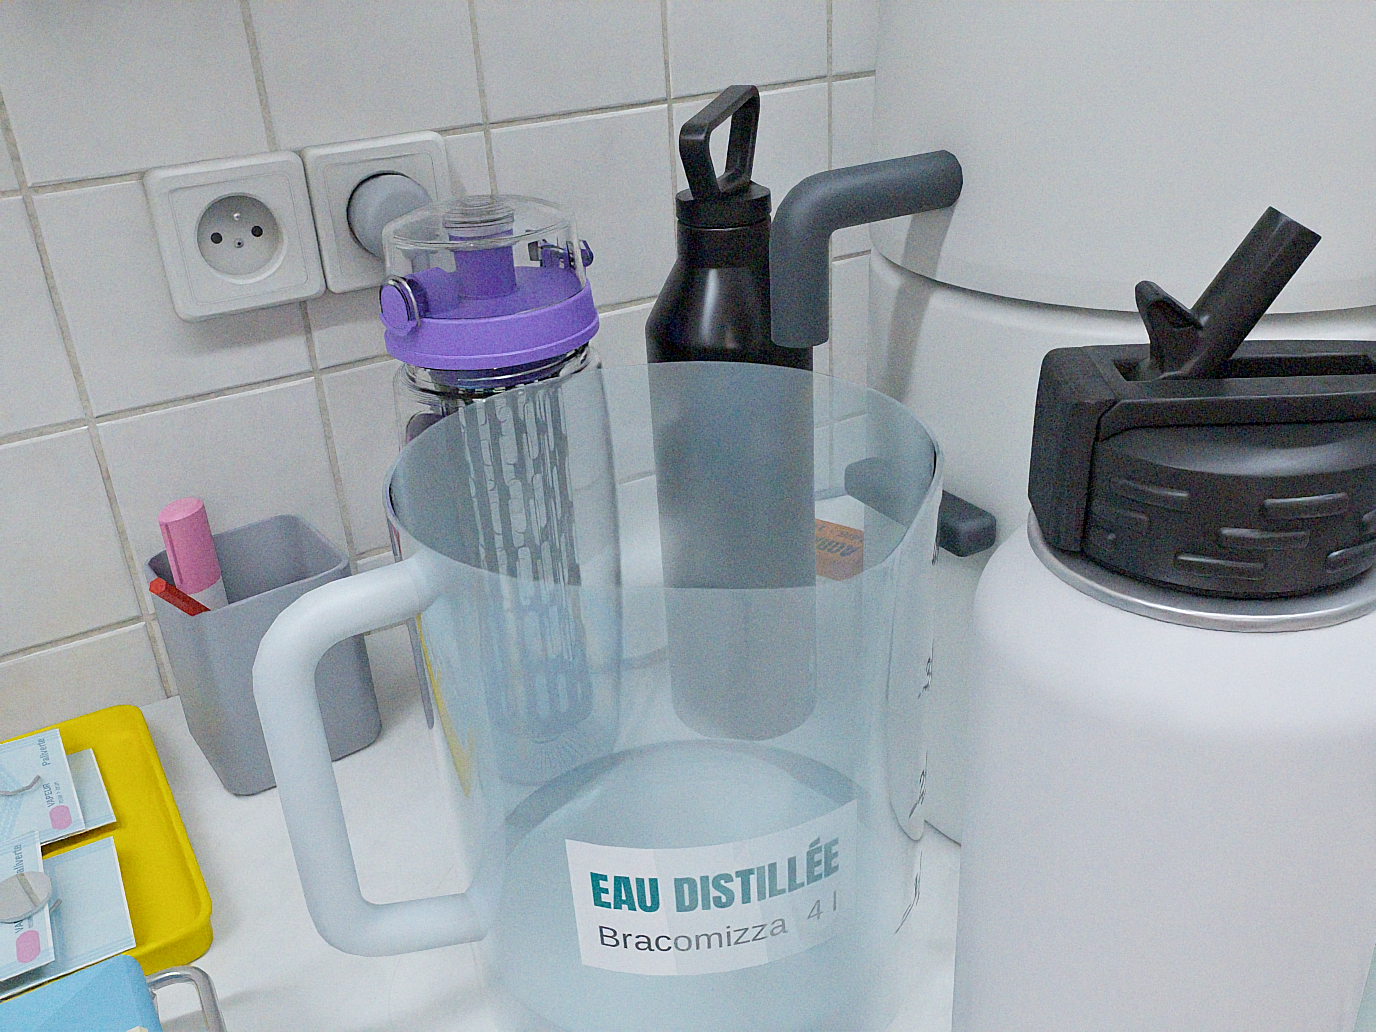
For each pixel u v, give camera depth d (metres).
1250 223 0.365
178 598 0.515
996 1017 0.289
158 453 0.611
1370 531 0.223
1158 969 0.251
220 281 0.586
